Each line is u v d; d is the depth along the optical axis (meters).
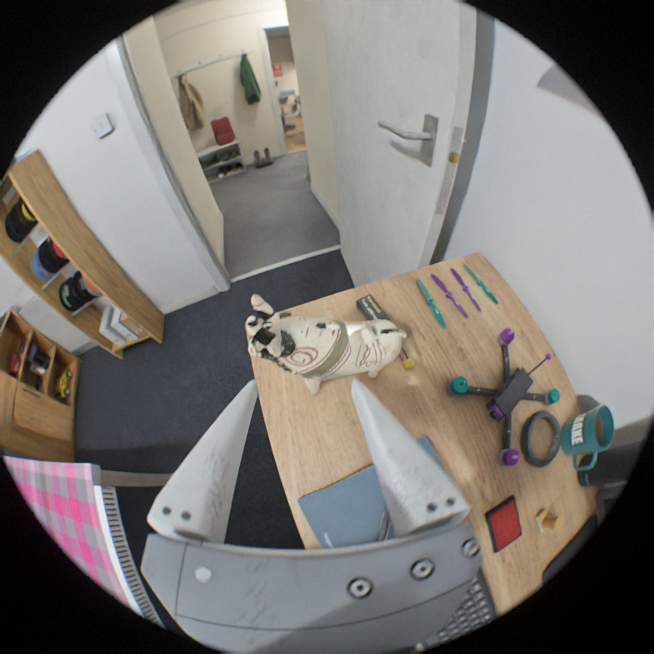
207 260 1.252
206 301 1.472
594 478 0.140
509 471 0.245
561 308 0.312
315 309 0.449
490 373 0.342
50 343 0.984
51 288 0.716
